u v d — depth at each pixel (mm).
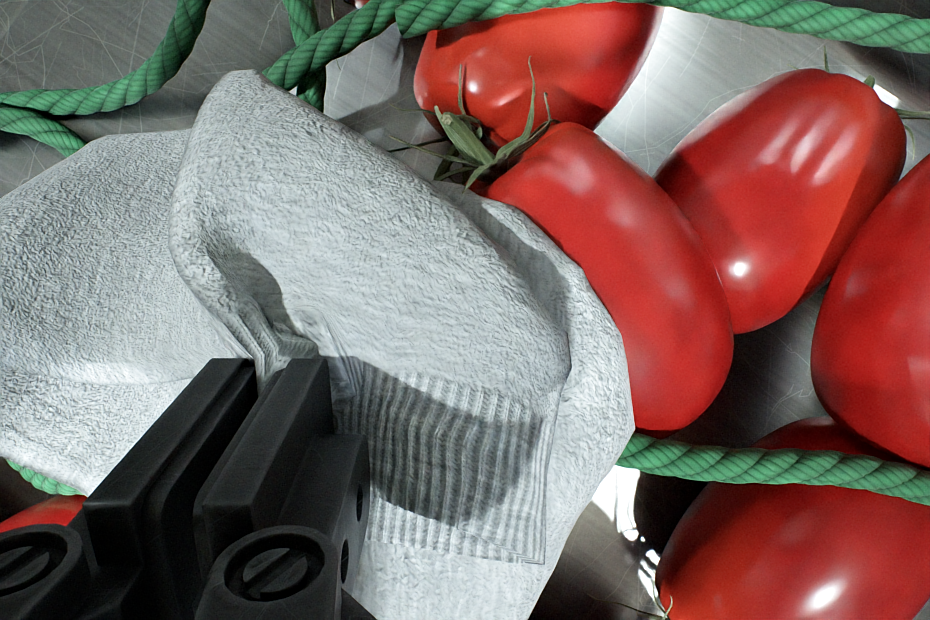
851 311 145
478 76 156
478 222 120
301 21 170
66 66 205
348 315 108
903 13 188
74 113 202
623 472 204
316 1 207
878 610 148
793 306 167
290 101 123
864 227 152
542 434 107
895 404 138
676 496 204
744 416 204
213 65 206
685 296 129
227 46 206
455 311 104
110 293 138
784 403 205
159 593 75
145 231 147
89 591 67
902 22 153
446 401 103
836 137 155
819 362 155
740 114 165
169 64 185
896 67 204
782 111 159
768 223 153
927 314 131
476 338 104
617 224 124
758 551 156
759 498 161
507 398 104
